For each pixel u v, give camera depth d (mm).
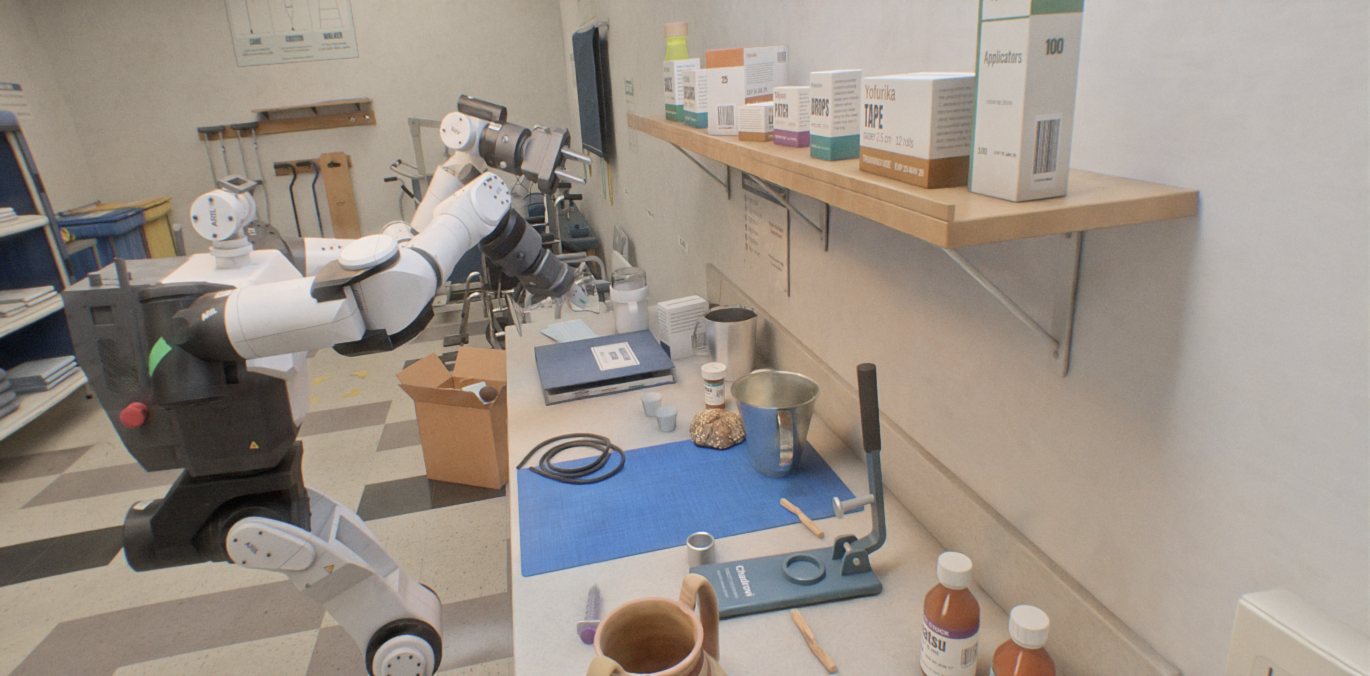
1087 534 790
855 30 1162
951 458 1037
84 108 5428
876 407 925
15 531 3111
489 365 3339
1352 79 508
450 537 2837
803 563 1011
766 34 1539
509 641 2296
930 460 1064
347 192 5904
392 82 5814
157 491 3329
